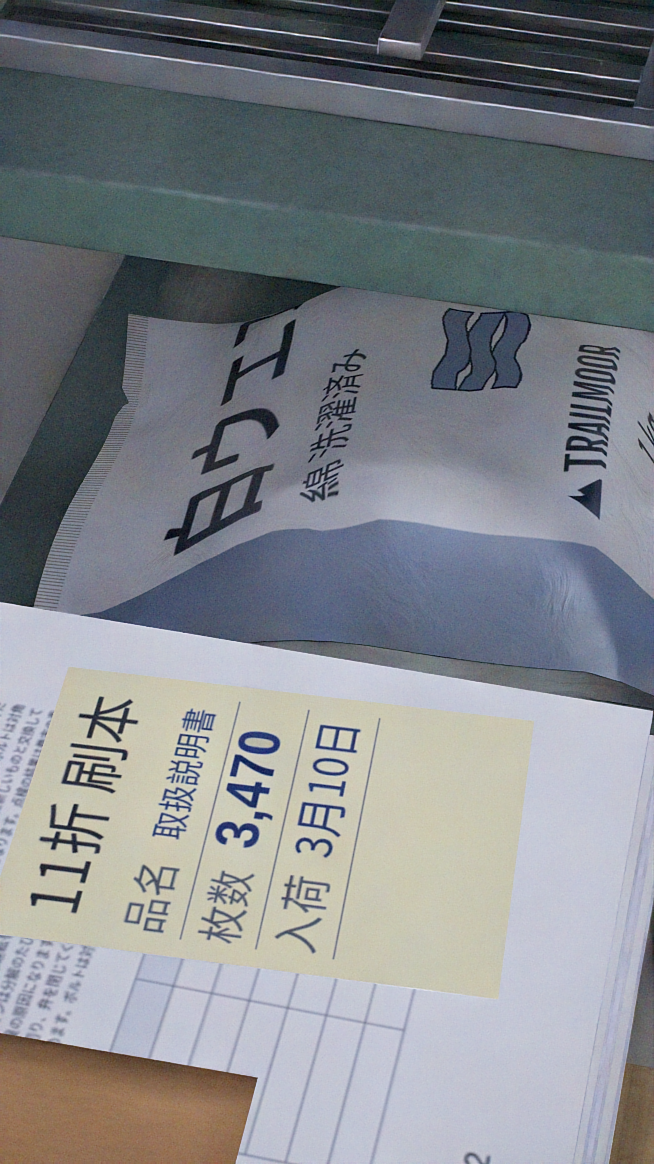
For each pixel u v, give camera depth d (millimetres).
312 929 664
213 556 1174
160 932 664
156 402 1331
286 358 1249
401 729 718
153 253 927
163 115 940
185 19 965
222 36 971
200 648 743
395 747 713
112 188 909
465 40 979
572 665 1141
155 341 1370
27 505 1276
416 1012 644
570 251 878
